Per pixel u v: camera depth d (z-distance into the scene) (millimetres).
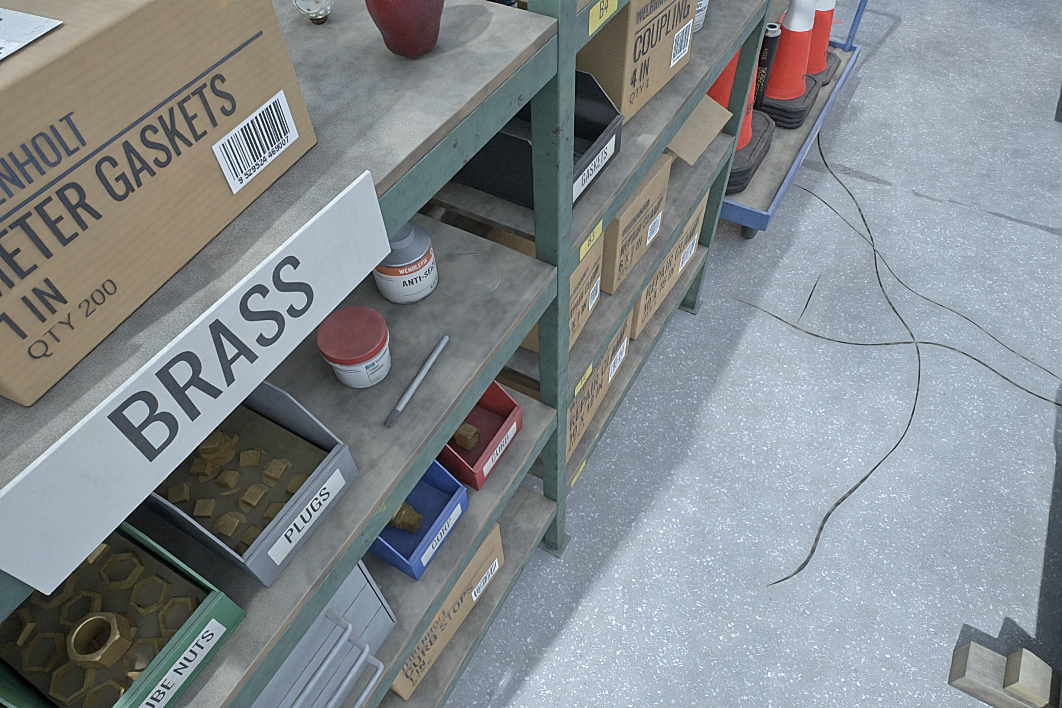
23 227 378
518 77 680
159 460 450
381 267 897
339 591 829
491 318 929
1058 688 1495
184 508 726
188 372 442
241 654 669
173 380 434
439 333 915
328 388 863
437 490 1184
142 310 466
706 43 1363
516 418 1214
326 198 535
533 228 1039
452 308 942
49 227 391
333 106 614
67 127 383
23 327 397
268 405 768
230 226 517
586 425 1707
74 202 400
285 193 540
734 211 2314
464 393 866
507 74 659
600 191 1089
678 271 1997
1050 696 1479
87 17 390
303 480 731
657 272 1791
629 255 1441
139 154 428
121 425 412
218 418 483
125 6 397
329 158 567
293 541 714
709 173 1709
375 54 668
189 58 440
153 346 446
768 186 2382
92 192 408
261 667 681
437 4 621
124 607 658
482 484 1190
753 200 2338
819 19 2641
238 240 507
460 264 995
